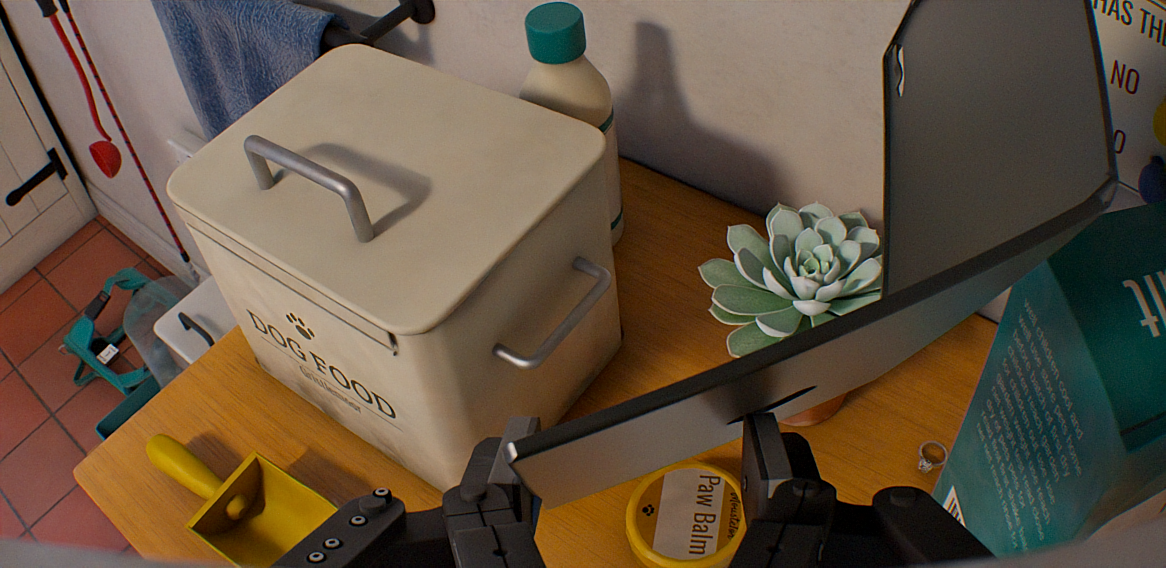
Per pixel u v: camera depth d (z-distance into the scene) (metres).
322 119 0.559
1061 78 0.161
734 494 0.498
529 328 0.508
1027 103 0.181
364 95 0.569
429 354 0.449
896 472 0.513
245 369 0.658
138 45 1.379
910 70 0.281
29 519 1.627
